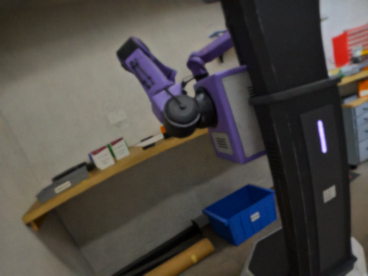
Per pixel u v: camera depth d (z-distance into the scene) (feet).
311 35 1.379
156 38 4.192
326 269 2.225
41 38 3.415
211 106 1.901
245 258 4.390
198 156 5.421
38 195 2.820
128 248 5.384
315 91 1.493
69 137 4.167
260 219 4.825
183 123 1.877
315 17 1.342
